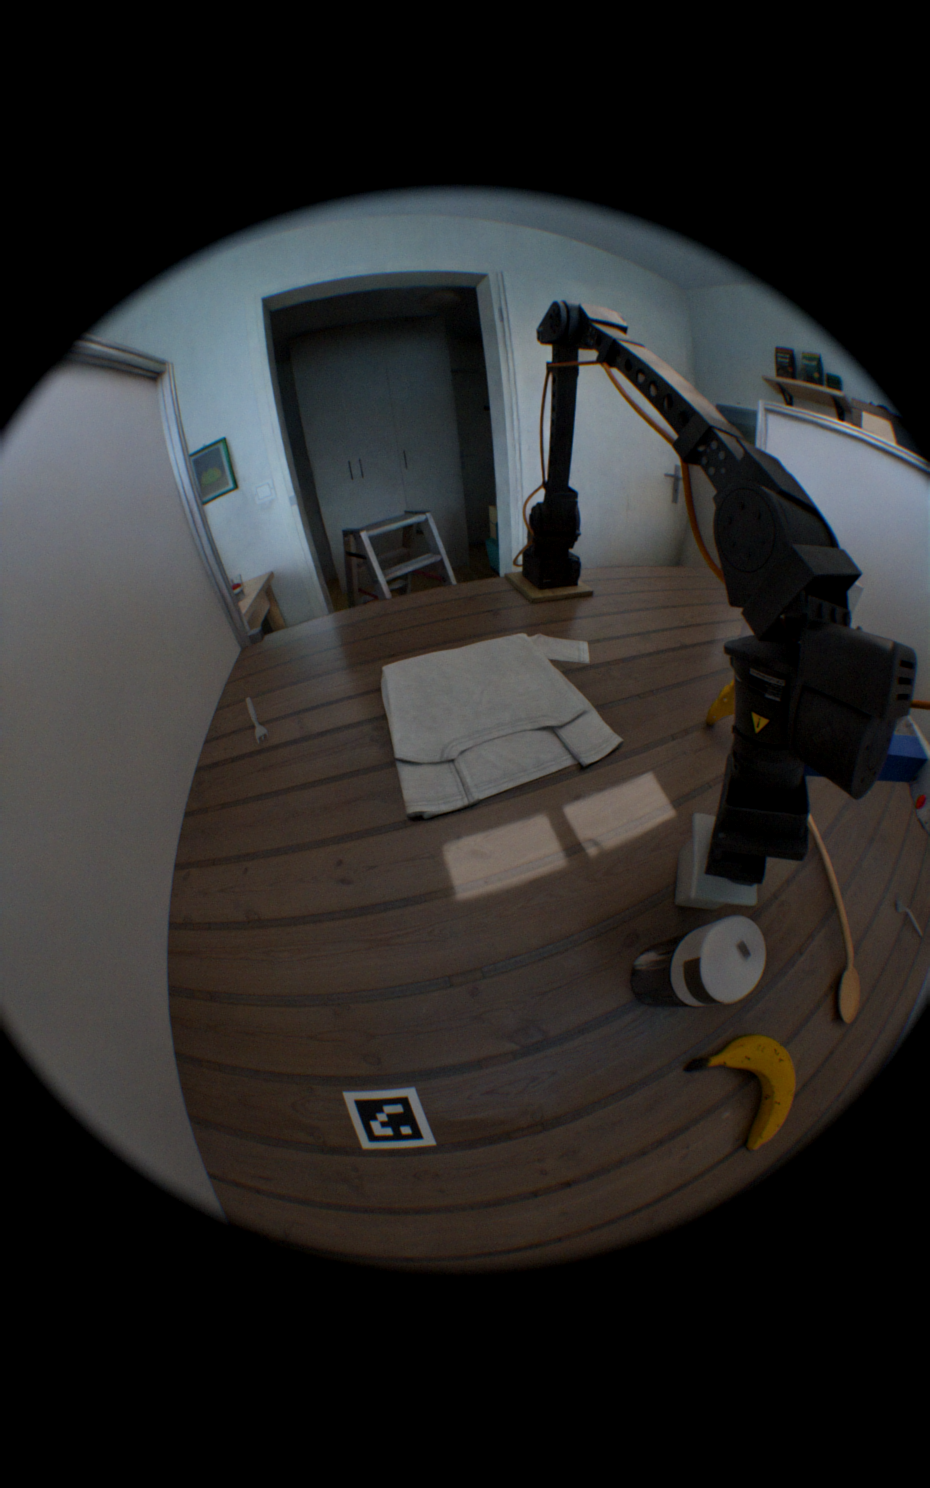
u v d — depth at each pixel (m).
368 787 0.359
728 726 0.364
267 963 0.224
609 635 0.528
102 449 0.126
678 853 0.266
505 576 0.710
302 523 1.089
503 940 0.239
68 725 0.164
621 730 0.381
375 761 0.384
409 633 0.577
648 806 0.307
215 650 0.519
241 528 1.000
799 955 0.147
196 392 0.478
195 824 0.333
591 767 0.350
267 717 0.460
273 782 0.373
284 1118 0.110
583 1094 0.131
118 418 0.123
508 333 0.613
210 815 0.342
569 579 0.632
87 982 0.086
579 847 0.289
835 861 0.193
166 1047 0.123
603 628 0.544
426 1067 0.164
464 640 0.543
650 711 0.398
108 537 0.202
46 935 0.068
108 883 0.172
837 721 0.072
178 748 0.366
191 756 0.396
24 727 0.102
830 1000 0.088
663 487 1.113
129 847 0.222
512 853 0.294
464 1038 0.182
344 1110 0.128
